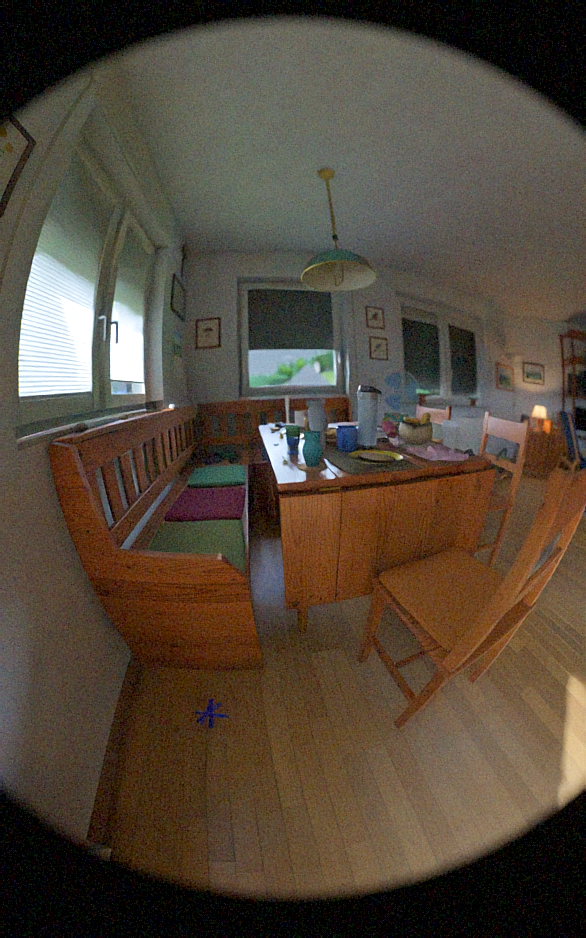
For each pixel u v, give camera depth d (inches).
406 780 9.36
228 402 90.58
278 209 53.25
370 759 13.65
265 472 81.96
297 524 27.40
